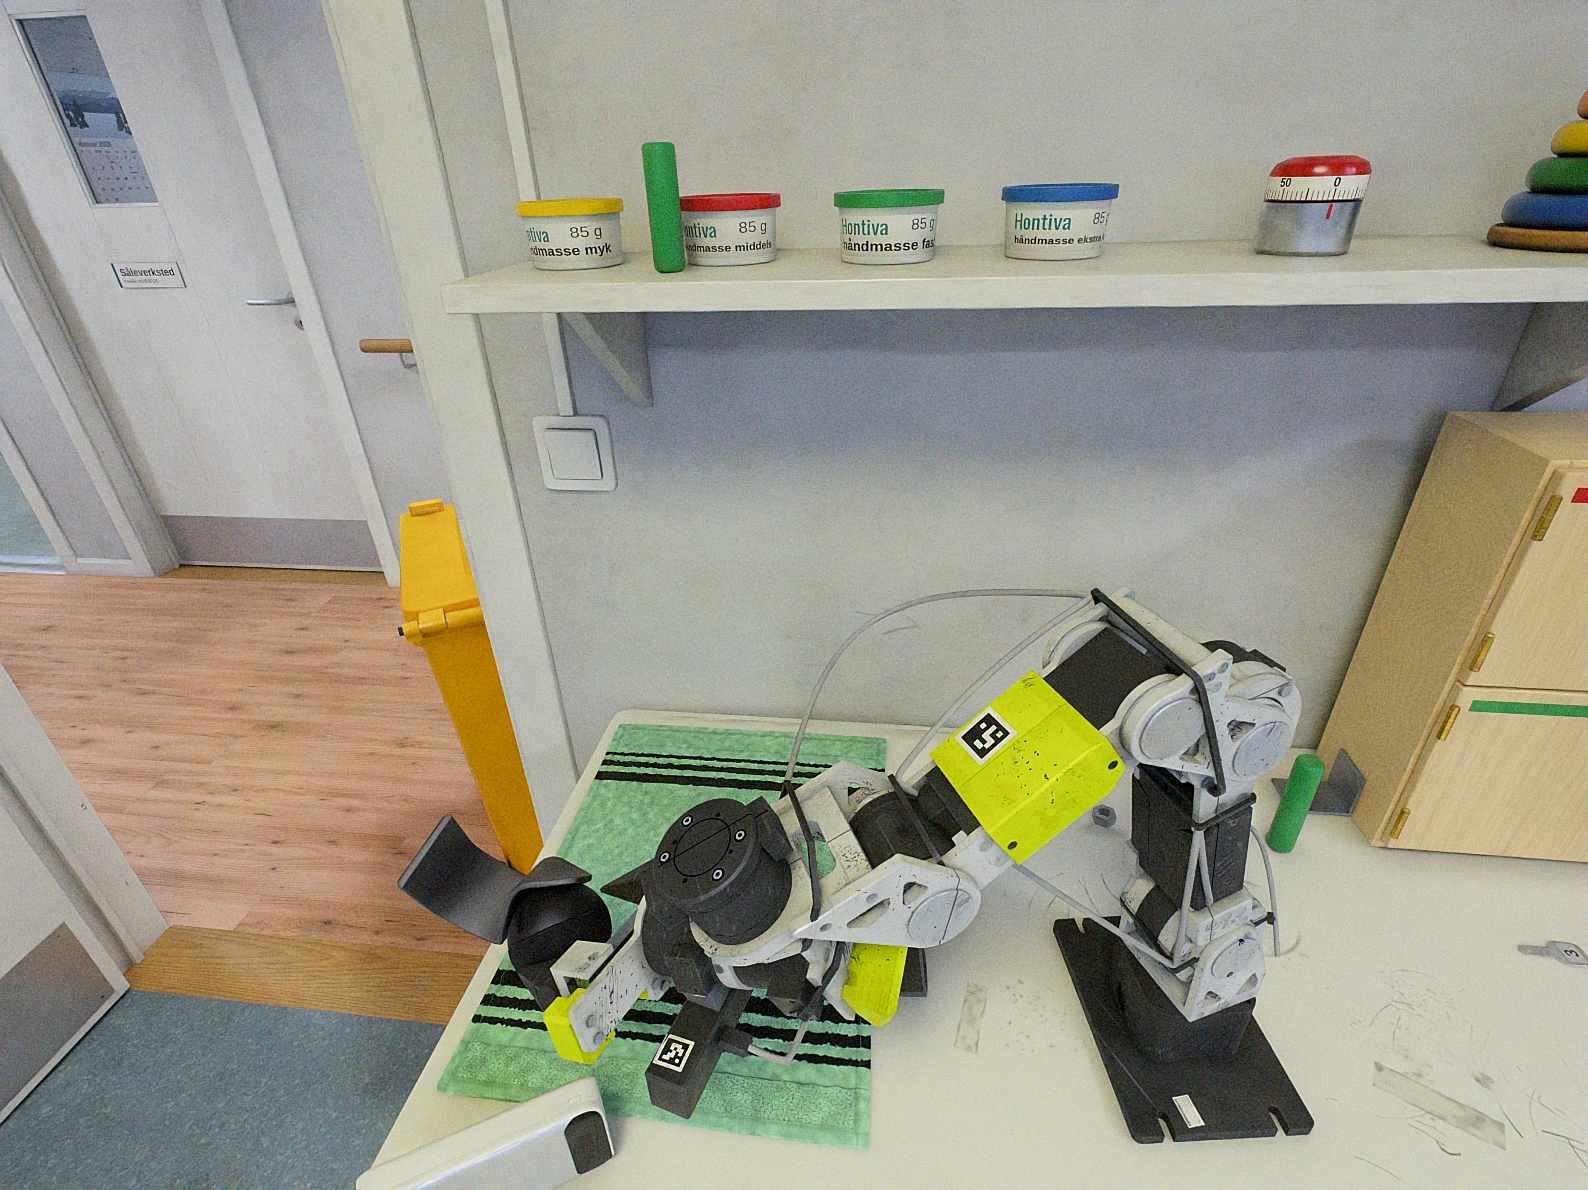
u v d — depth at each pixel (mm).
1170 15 610
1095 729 397
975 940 698
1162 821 500
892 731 955
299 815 1931
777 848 380
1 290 2594
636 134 699
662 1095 439
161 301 2642
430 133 709
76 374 2780
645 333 785
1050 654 442
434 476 2739
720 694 998
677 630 958
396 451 2710
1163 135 649
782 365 782
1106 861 771
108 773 2091
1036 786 394
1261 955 544
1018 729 422
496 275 610
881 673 949
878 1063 606
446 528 1528
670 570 917
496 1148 498
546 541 920
